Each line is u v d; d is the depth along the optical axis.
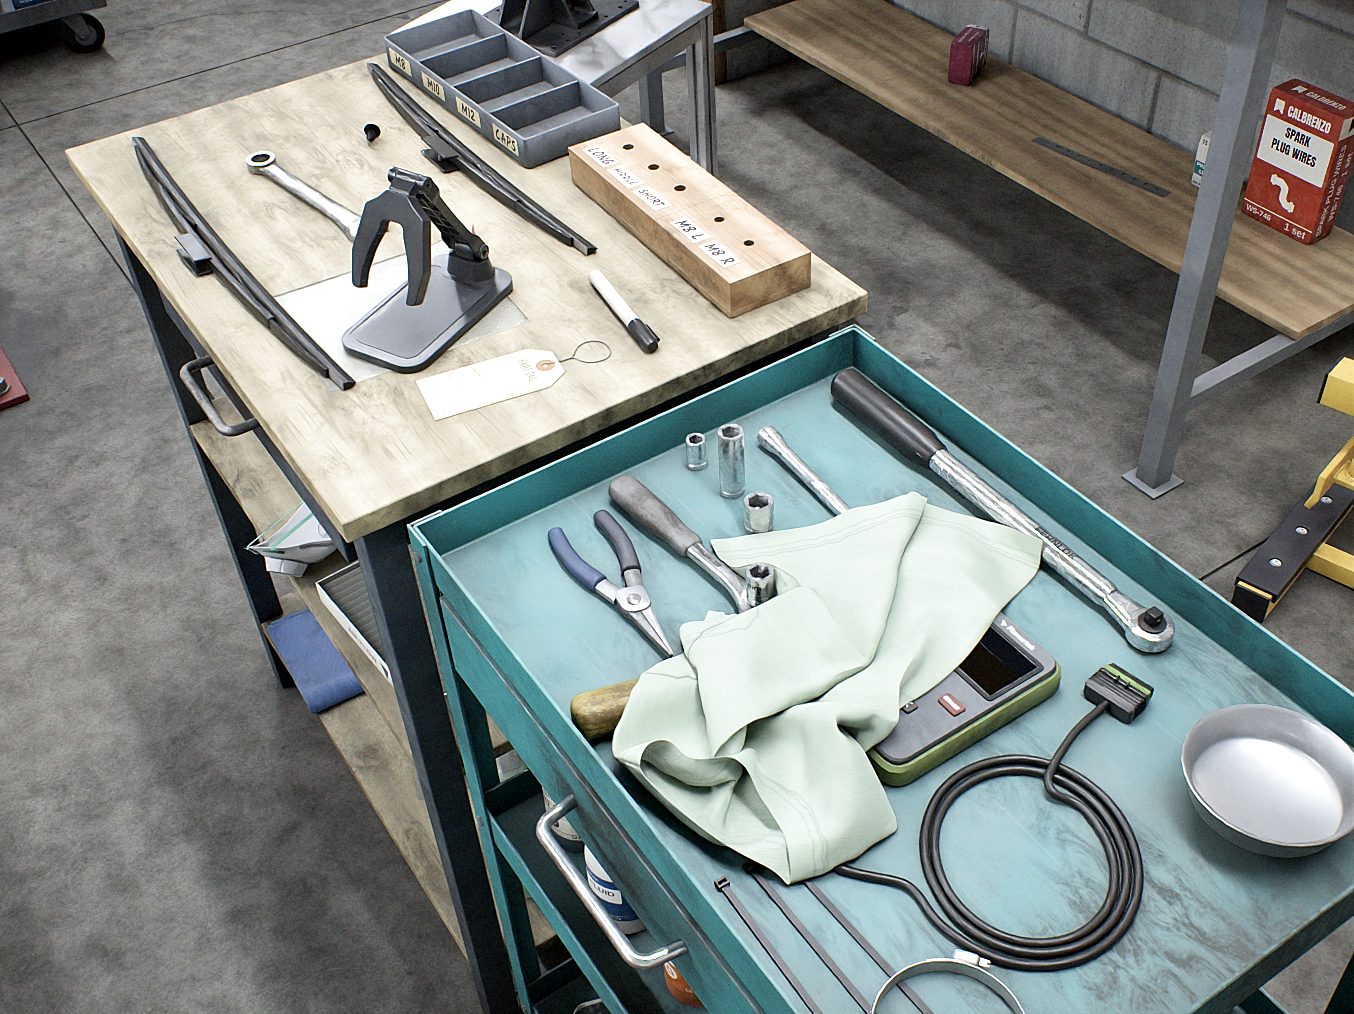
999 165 2.799
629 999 1.234
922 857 0.916
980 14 3.243
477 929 1.562
